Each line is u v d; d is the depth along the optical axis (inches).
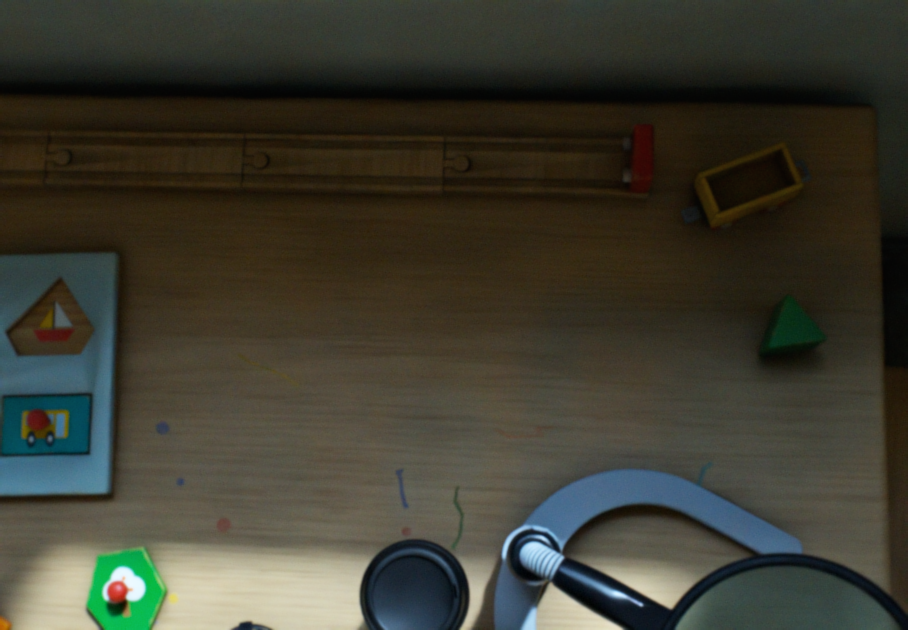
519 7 29.54
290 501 32.38
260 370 33.07
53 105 34.83
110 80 35.32
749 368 32.24
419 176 33.28
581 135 33.67
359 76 34.31
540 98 35.48
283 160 33.60
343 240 33.57
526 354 32.68
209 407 32.97
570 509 31.09
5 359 33.05
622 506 31.81
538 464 32.14
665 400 32.23
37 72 34.91
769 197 31.10
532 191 32.99
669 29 30.47
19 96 34.99
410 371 32.80
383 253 33.43
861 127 33.21
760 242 32.82
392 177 33.42
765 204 31.44
